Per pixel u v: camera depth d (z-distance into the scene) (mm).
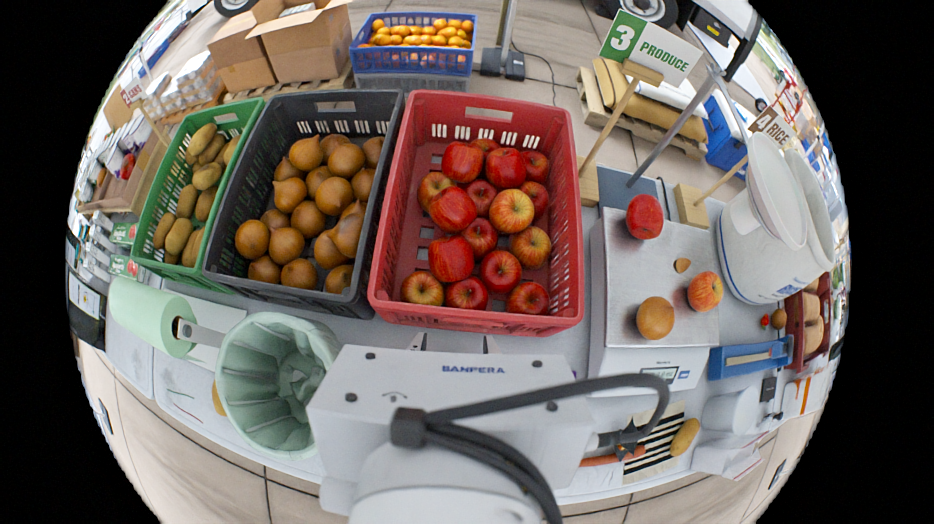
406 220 672
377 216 563
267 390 516
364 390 158
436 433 110
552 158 682
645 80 395
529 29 2009
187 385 543
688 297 540
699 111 1387
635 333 528
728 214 646
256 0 2034
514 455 108
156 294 375
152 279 607
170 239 540
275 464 518
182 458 1027
